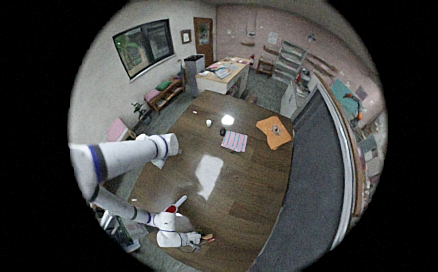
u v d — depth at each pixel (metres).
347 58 0.914
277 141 0.848
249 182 0.670
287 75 2.799
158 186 0.582
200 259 0.240
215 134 0.902
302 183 0.487
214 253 0.298
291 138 0.871
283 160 0.771
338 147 0.290
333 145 0.334
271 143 0.835
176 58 1.972
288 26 1.517
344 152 0.217
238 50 3.051
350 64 0.948
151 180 0.597
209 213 0.518
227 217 0.506
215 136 0.890
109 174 0.107
